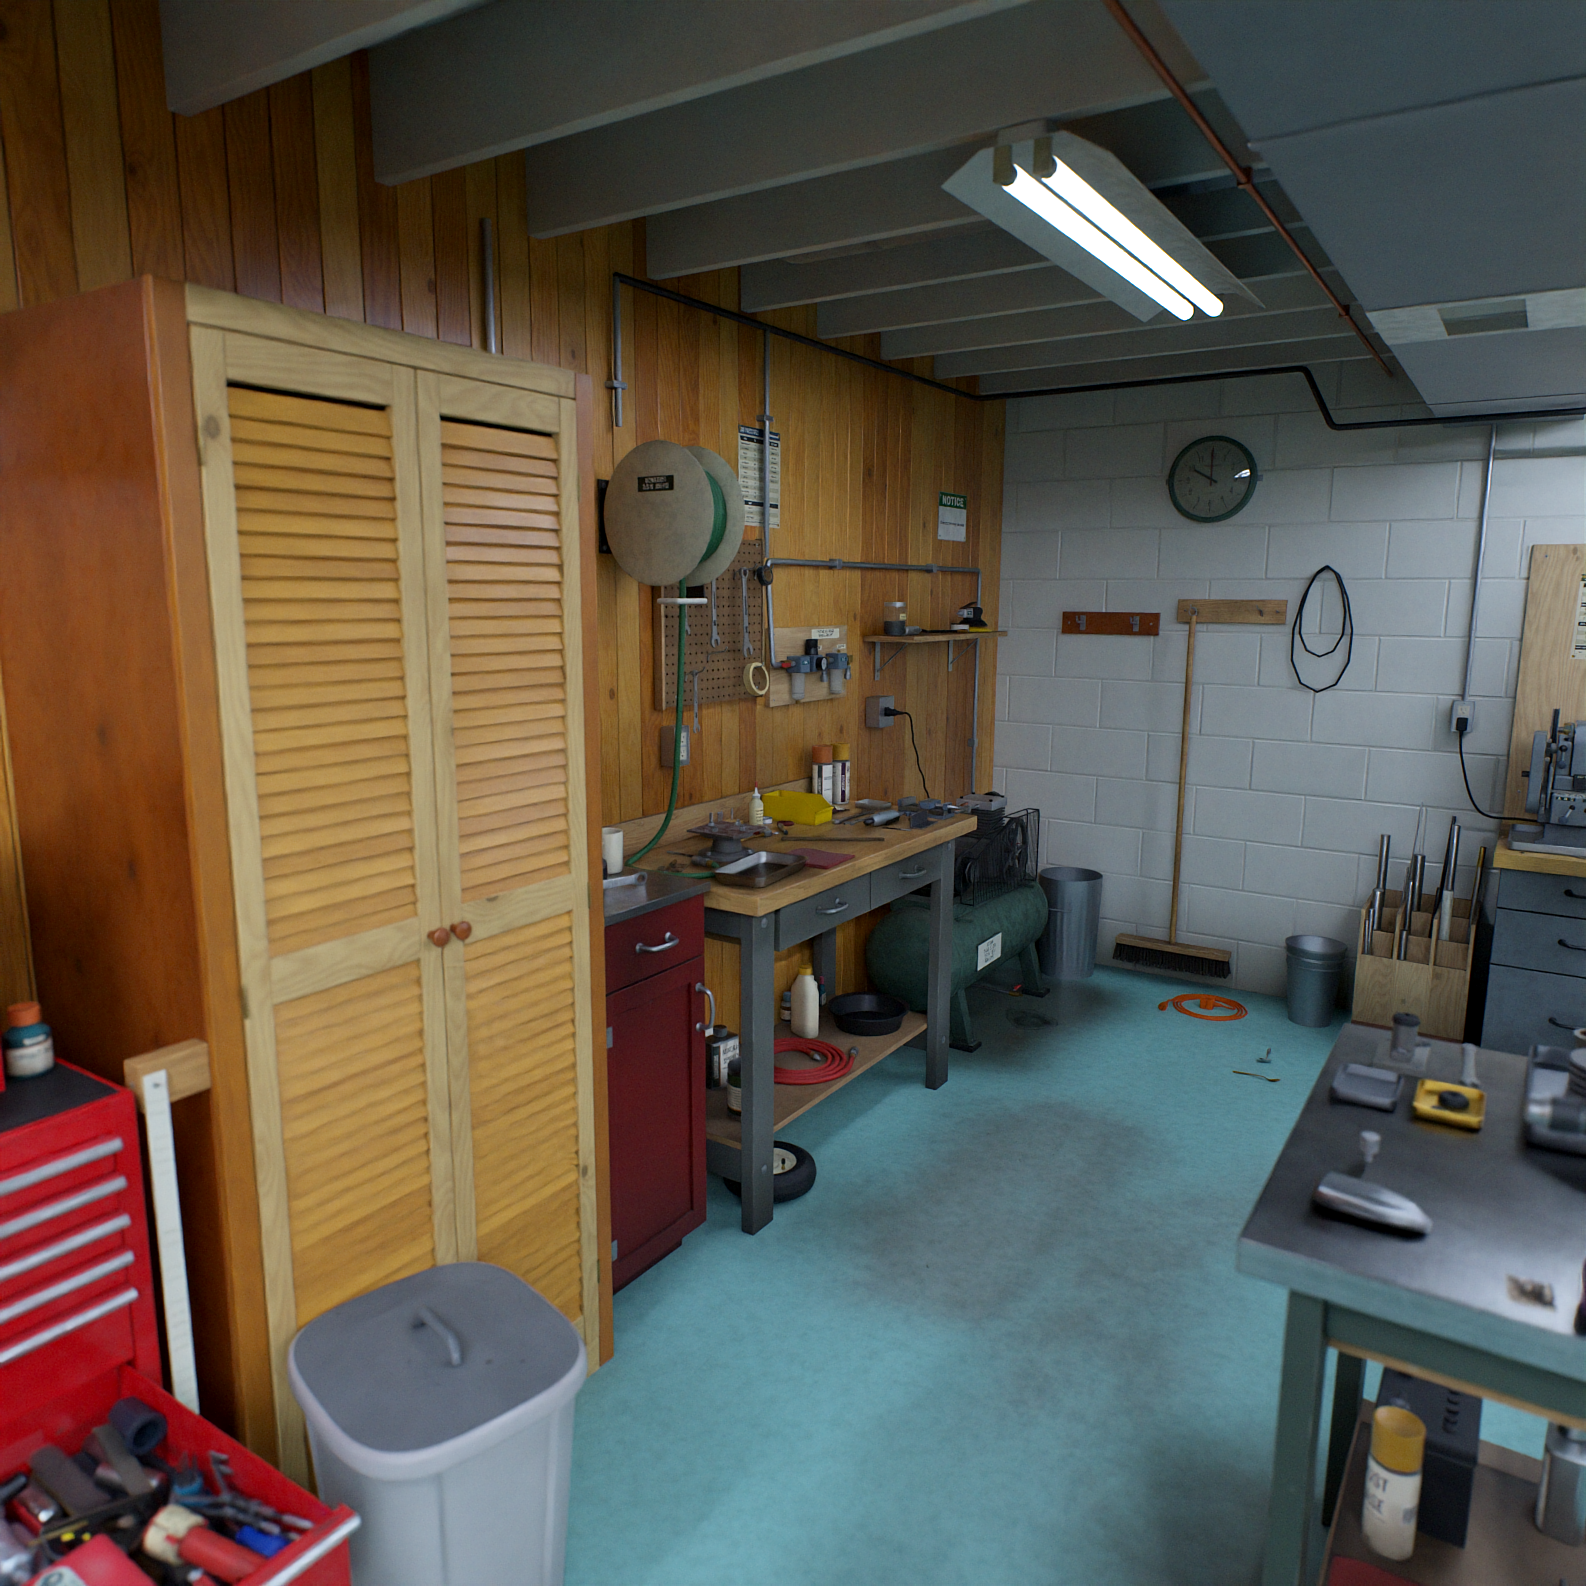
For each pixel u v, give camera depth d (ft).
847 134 6.937
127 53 6.046
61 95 5.813
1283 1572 4.523
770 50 5.668
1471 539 13.012
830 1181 10.169
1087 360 12.883
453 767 6.150
